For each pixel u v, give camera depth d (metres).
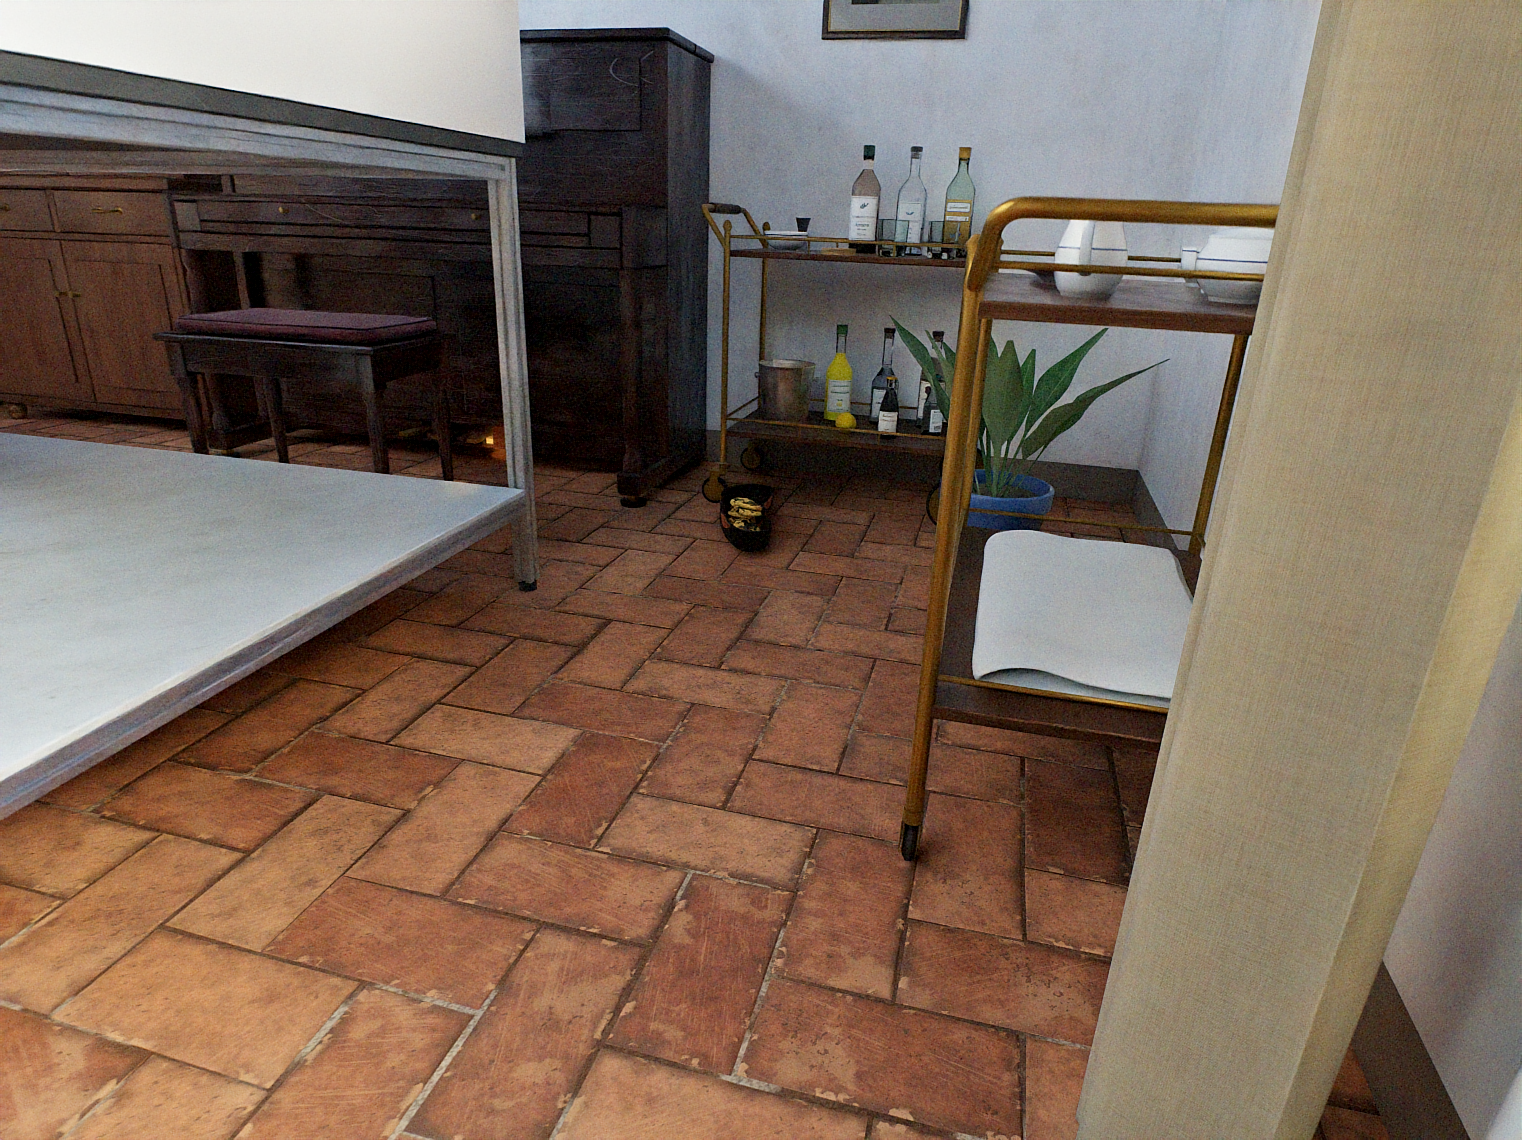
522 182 2.548
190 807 1.217
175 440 3.102
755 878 1.129
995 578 1.414
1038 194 2.545
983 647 1.172
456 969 0.974
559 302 2.667
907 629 1.849
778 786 1.316
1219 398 1.843
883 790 1.317
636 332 2.394
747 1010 0.938
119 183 2.810
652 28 2.298
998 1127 0.824
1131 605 1.333
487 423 2.880
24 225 2.977
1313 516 0.419
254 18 1.052
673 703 1.532
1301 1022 0.483
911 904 1.095
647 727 1.456
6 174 3.023
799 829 1.224
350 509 1.706
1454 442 0.380
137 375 3.065
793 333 2.859
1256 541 0.438
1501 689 0.747
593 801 1.266
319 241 2.510
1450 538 0.389
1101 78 2.409
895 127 2.579
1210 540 0.583
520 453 1.847
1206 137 2.324
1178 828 0.500
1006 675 1.126
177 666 1.104
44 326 3.096
